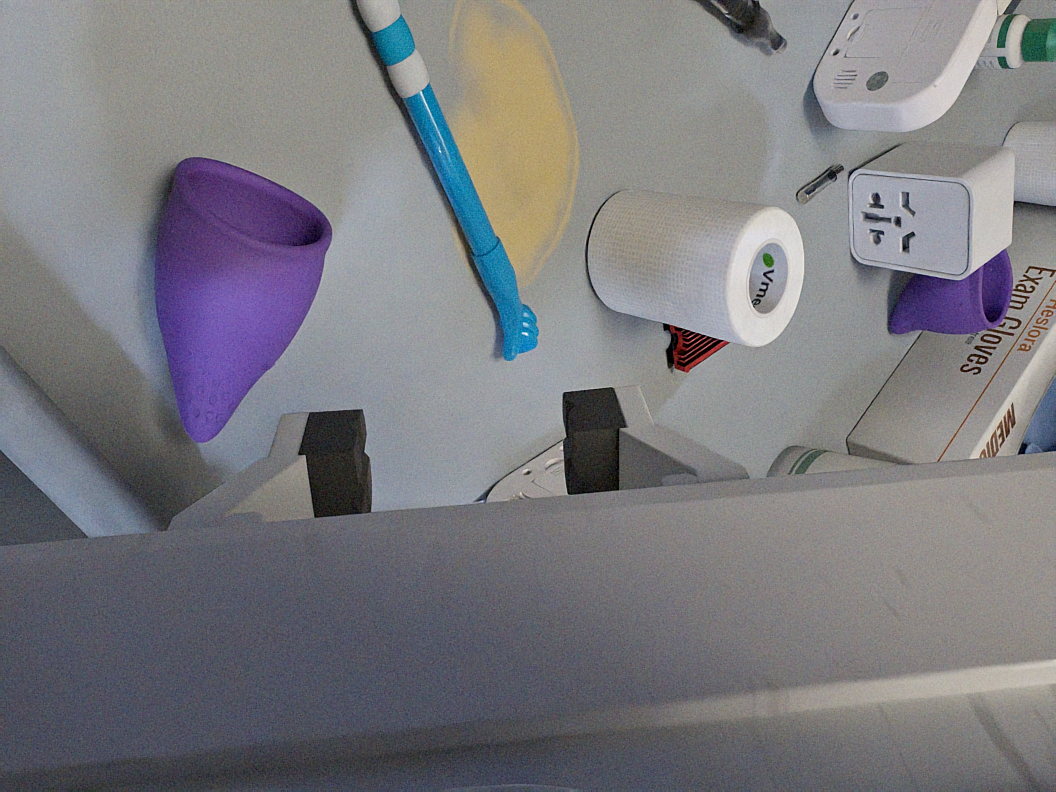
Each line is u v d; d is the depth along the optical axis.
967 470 0.124
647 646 0.098
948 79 0.387
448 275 0.327
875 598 0.103
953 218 0.433
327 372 0.304
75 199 0.246
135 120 0.251
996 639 0.097
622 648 0.098
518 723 0.090
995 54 0.488
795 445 0.491
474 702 0.092
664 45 0.371
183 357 0.247
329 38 0.281
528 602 0.104
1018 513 0.115
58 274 0.247
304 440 0.156
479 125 0.321
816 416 0.498
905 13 0.416
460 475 0.349
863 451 0.516
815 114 0.443
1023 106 0.576
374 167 0.300
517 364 0.356
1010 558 0.108
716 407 0.441
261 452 0.295
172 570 0.111
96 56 0.242
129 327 0.261
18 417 0.219
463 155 0.320
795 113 0.433
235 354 0.247
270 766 0.089
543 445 0.374
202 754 0.088
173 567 0.112
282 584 0.108
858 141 0.470
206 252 0.234
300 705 0.093
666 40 0.371
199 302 0.238
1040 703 0.093
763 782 0.086
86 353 0.256
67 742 0.090
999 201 0.438
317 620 0.103
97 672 0.097
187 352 0.246
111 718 0.092
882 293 0.515
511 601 0.105
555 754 0.090
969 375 0.513
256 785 0.088
